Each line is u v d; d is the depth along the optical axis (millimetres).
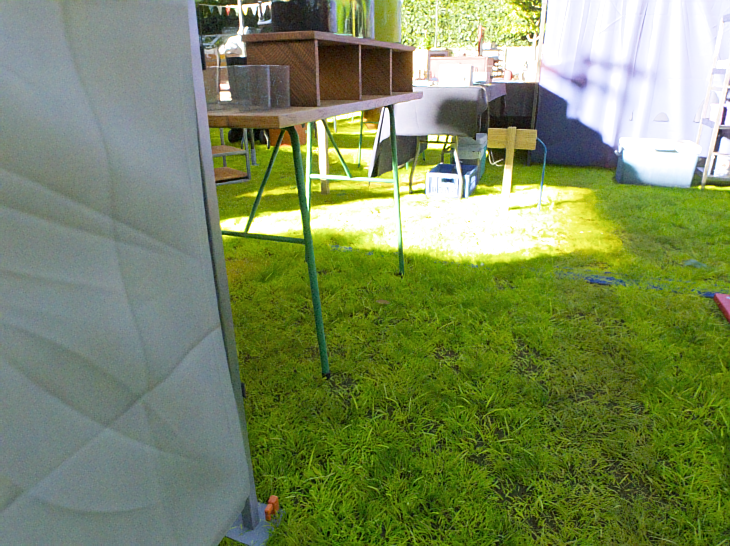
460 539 932
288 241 1309
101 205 494
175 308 631
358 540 934
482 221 2886
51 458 480
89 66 467
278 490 1029
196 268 667
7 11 388
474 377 1415
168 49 570
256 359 1523
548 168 4319
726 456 1101
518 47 15608
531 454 1109
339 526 946
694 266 2184
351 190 3594
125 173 510
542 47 4221
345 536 940
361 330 1678
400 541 927
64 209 456
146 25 524
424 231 2719
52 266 457
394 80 1954
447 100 2990
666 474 1067
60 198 448
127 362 549
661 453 1113
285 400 1329
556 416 1254
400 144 3698
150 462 619
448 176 3371
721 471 1057
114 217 513
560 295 1919
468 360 1486
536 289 1941
